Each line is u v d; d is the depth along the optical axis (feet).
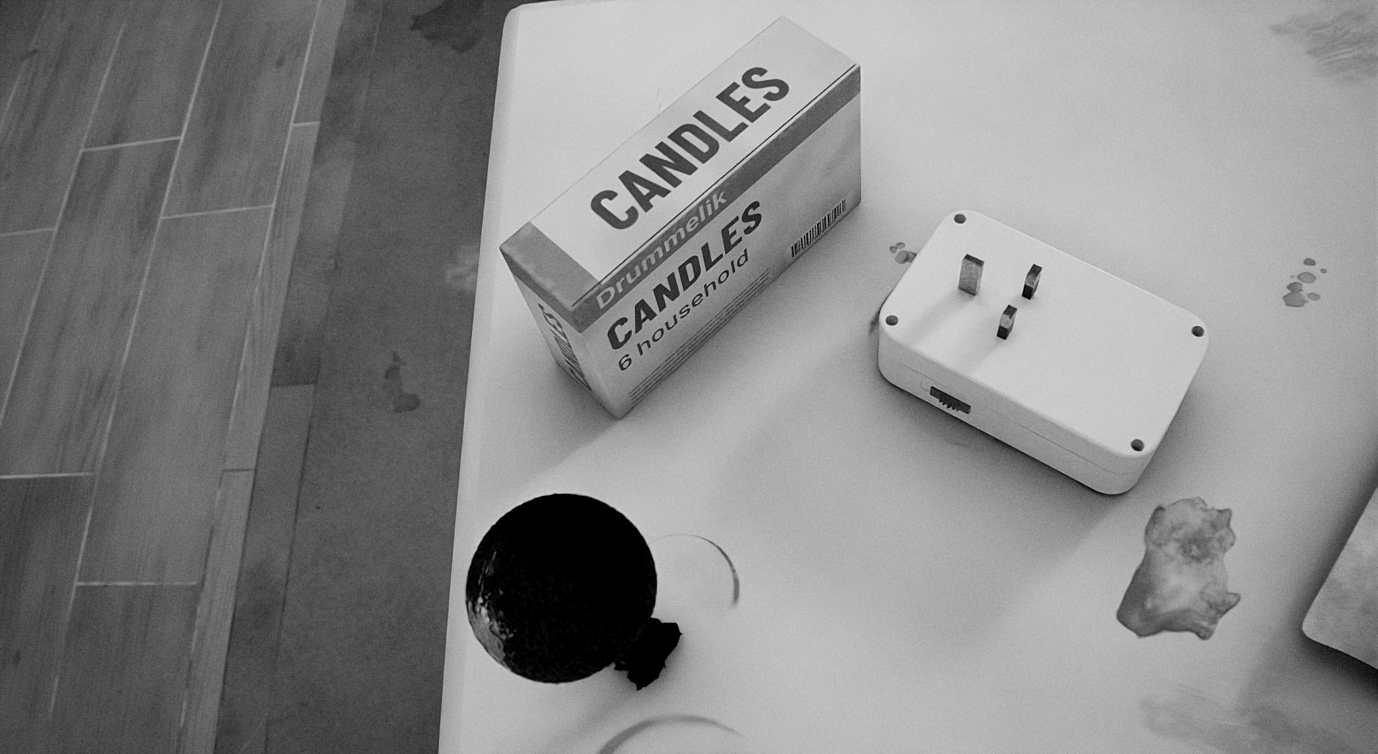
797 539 1.572
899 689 1.456
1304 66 1.833
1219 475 1.527
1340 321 1.607
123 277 5.605
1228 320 1.635
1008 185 1.798
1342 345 1.589
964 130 1.860
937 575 1.520
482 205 5.491
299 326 5.306
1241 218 1.712
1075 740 1.392
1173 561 1.481
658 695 1.495
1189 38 1.892
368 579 4.656
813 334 1.719
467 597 1.191
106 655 4.640
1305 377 1.575
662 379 1.708
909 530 1.556
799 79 1.534
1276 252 1.676
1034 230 1.752
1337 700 1.361
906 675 1.463
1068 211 1.760
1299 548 1.462
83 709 4.536
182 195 5.808
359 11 6.273
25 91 6.409
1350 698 1.360
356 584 4.652
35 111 6.309
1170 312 1.499
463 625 1.580
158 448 5.095
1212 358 1.610
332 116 5.915
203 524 4.879
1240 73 1.843
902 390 1.656
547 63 2.054
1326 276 1.645
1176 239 1.711
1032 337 1.510
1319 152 1.749
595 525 1.167
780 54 1.560
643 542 1.209
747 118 1.514
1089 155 1.805
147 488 5.003
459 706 1.525
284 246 5.546
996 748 1.403
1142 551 1.494
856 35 1.988
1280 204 1.714
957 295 1.555
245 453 5.020
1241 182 1.743
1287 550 1.463
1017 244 1.580
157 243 5.678
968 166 1.825
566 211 1.481
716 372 1.711
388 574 4.655
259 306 5.393
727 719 1.468
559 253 1.452
